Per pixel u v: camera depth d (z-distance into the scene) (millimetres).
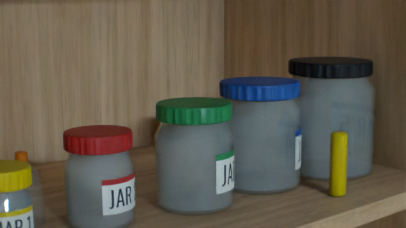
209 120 607
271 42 900
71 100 827
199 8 933
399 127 767
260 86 663
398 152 772
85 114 841
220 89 694
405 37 748
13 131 784
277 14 887
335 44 822
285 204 649
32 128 798
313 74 713
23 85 785
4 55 765
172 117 609
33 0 779
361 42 794
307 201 658
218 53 964
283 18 880
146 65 890
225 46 967
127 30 865
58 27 804
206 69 954
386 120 780
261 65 919
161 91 910
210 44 953
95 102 848
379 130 788
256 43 921
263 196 675
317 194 680
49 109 810
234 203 654
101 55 846
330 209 632
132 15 867
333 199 663
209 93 962
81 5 820
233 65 959
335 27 819
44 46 796
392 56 764
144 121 898
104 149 564
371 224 811
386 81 774
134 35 873
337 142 659
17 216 511
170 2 902
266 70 913
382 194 676
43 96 803
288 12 872
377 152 794
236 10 942
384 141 785
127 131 584
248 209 635
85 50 831
